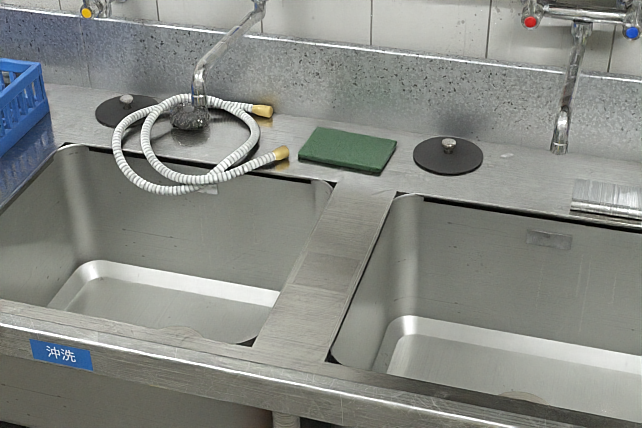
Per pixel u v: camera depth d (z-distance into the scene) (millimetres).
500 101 1748
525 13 1560
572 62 1528
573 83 1462
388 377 1317
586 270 1652
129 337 1368
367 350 1639
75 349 1372
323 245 1554
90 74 1967
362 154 1752
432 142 1789
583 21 1586
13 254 1709
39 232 1781
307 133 1831
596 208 1602
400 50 1761
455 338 1785
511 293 1720
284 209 1762
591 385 1694
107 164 1821
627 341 1706
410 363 1744
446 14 1713
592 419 1252
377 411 1272
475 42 1726
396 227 1686
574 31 1592
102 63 1945
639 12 1506
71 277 1914
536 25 1564
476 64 1723
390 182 1695
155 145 1805
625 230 1590
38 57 1981
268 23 1820
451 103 1777
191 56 1878
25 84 1818
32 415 1586
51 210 1810
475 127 1789
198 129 1849
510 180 1695
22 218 1720
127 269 1940
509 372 1722
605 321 1696
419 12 1725
